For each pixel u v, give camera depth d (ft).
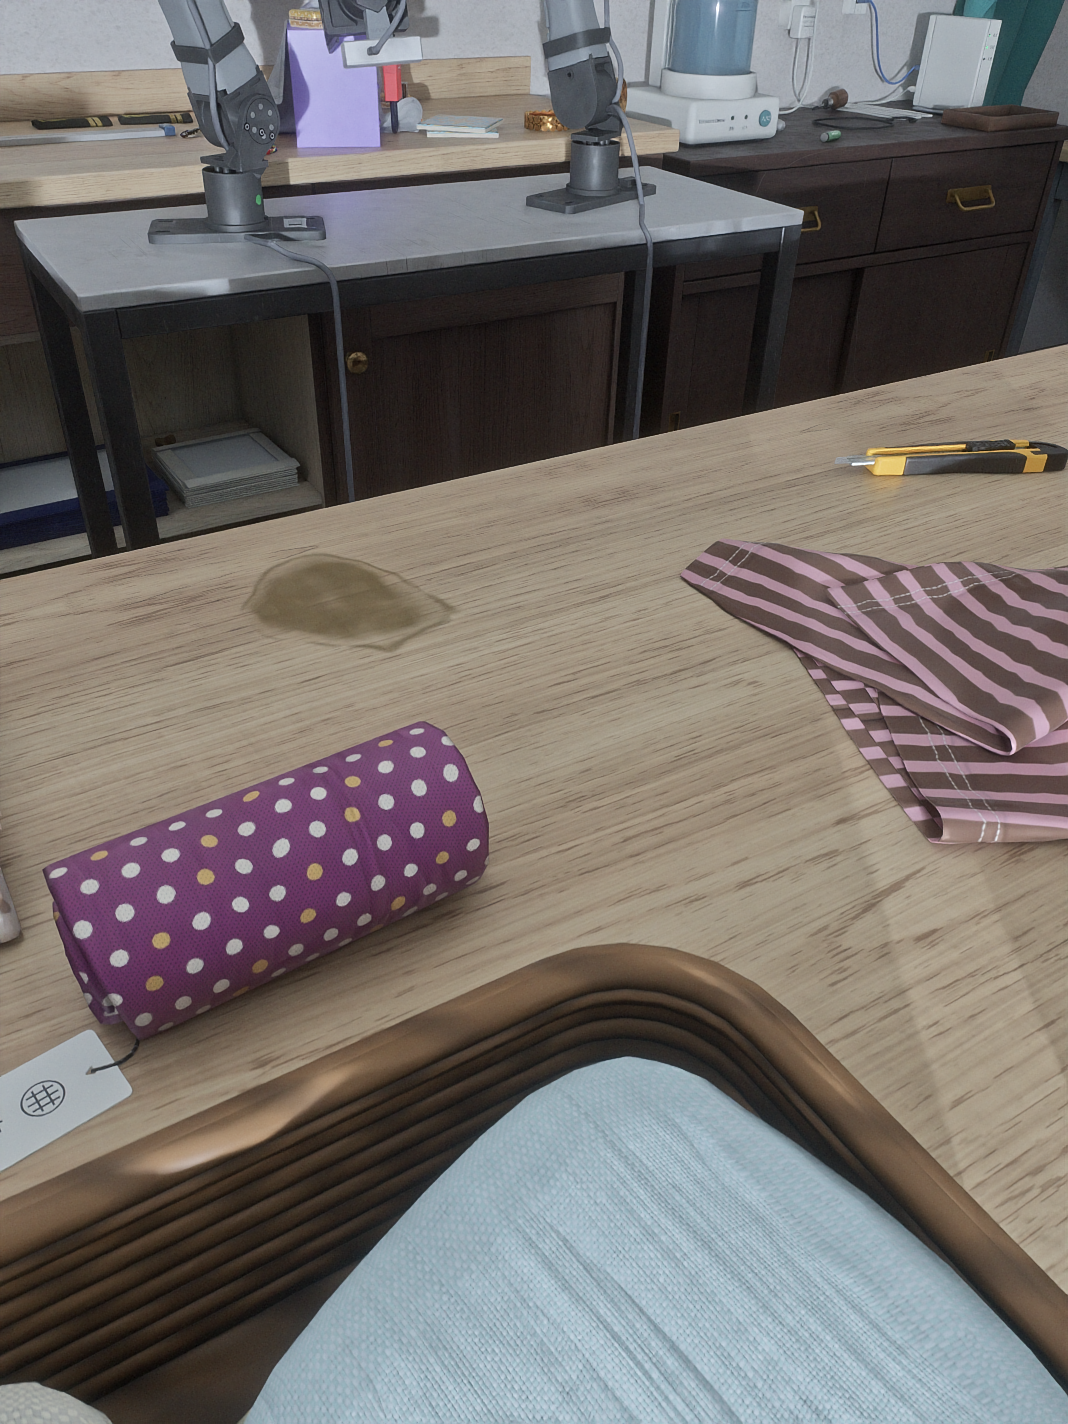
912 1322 0.594
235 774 1.337
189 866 0.974
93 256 3.691
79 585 1.703
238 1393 0.754
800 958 1.117
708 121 6.109
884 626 1.611
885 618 1.630
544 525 1.905
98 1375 0.727
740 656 1.576
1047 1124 0.967
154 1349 0.745
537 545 1.844
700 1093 0.711
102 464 5.757
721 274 6.360
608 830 1.268
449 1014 0.767
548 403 6.204
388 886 1.052
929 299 7.369
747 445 2.218
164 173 4.502
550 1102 0.699
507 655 1.566
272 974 1.035
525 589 1.721
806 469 2.126
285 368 5.761
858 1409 0.555
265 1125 0.700
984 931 1.152
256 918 0.986
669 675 1.533
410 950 1.115
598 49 4.307
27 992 1.062
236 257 3.719
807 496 2.025
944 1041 1.037
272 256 3.740
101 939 0.928
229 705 1.453
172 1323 0.743
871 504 2.002
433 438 5.934
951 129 6.937
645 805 1.306
